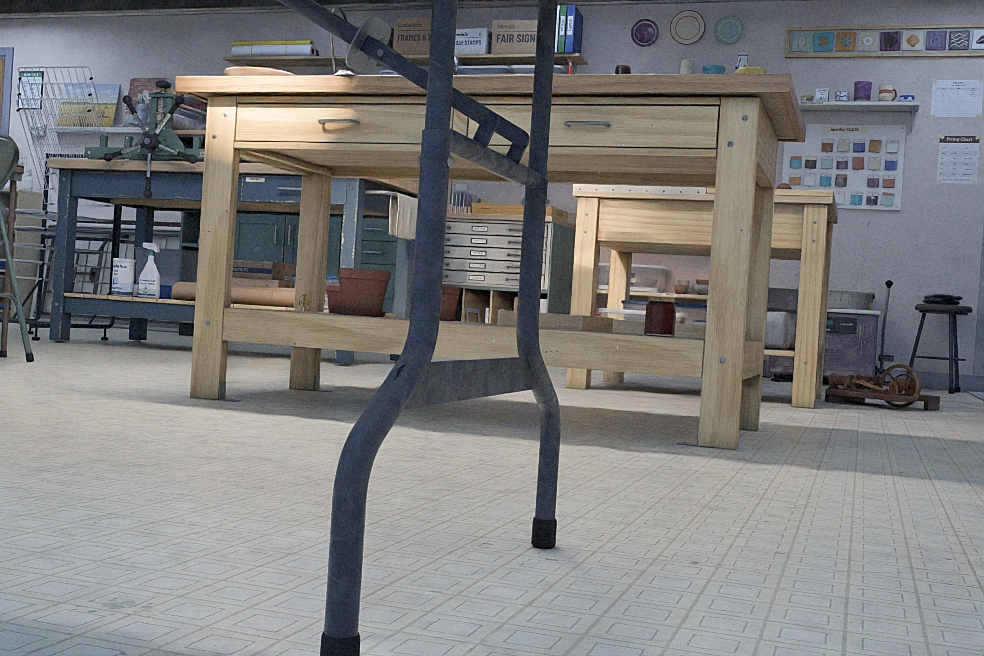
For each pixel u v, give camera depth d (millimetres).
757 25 7094
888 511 1854
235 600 1053
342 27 1152
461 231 6998
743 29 7095
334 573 838
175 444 2115
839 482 2182
